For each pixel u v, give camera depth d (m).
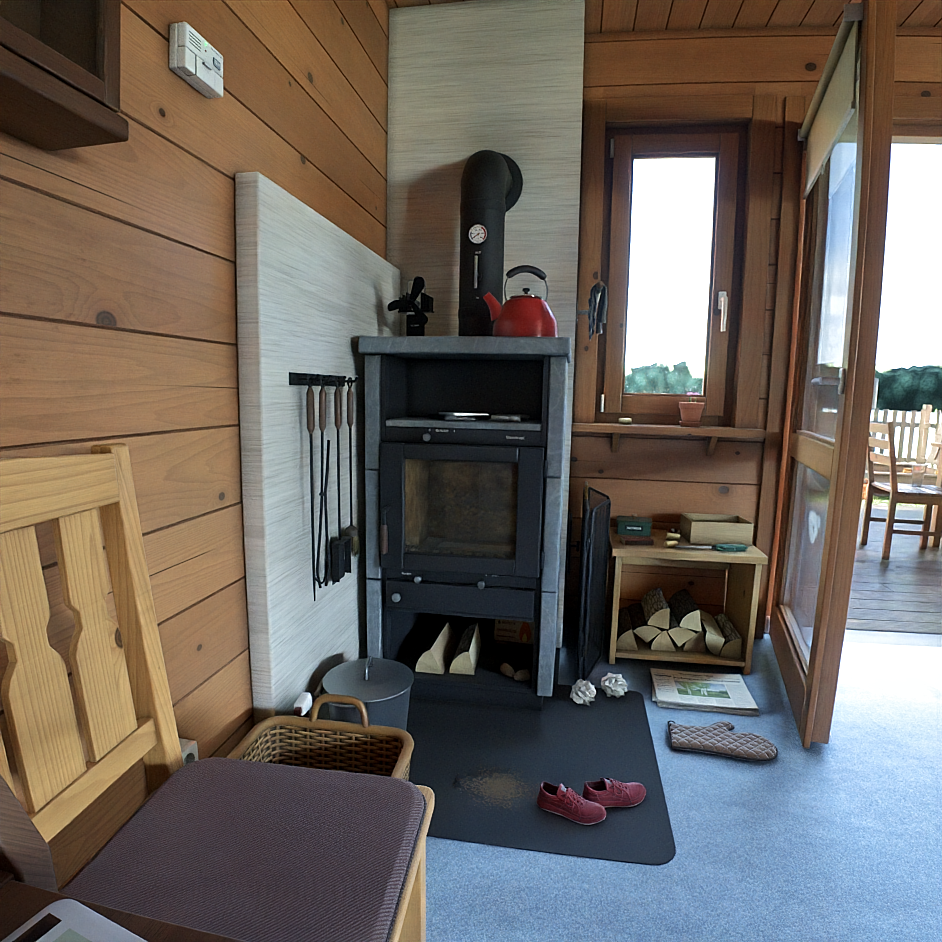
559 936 1.040
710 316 2.319
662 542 2.192
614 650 2.159
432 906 1.104
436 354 1.731
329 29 1.600
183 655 1.113
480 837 1.289
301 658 1.499
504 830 1.312
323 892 0.596
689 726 1.704
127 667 0.793
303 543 1.488
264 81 1.290
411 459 1.912
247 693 1.352
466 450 1.717
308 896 0.590
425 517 2.133
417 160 2.135
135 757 0.757
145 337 0.977
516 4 1.999
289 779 0.775
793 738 1.682
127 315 0.932
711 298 2.308
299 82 1.452
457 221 2.142
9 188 0.707
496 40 2.028
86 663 0.690
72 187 0.805
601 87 2.227
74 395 0.836
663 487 2.402
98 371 0.879
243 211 1.205
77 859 0.853
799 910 1.085
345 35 1.712
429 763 1.556
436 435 1.750
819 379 1.511
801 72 2.097
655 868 1.203
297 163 1.473
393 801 0.740
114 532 0.765
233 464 1.264
